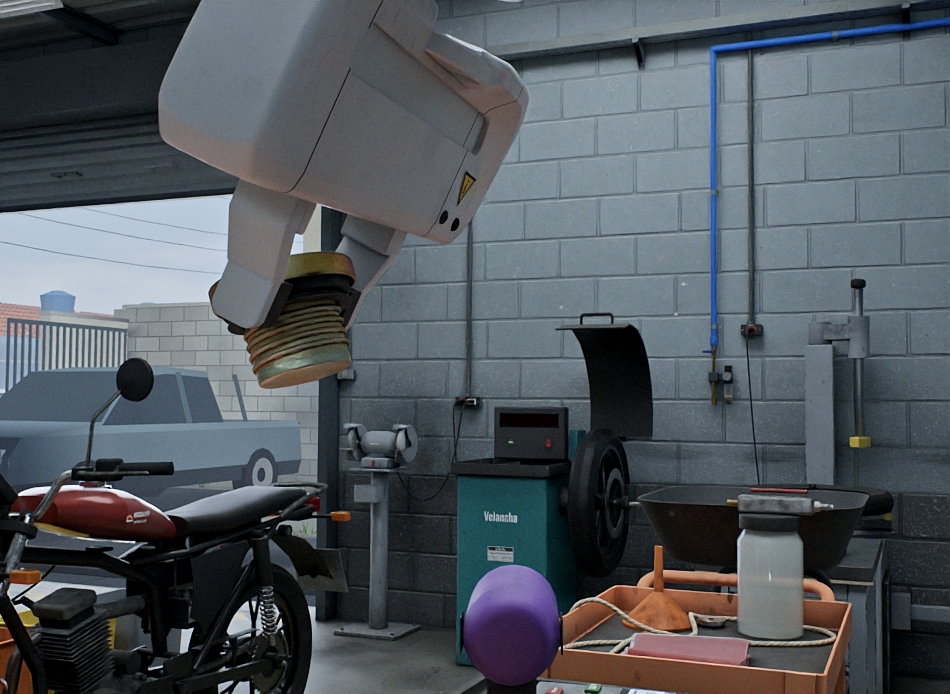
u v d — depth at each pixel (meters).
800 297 4.837
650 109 5.145
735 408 4.924
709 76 5.043
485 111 0.420
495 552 4.615
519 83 0.411
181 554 2.942
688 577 1.903
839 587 2.401
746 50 4.982
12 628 2.492
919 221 4.662
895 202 4.701
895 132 4.718
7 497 2.407
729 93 5.002
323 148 0.305
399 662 4.708
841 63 4.816
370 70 0.317
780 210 4.888
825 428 4.606
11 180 6.582
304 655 3.612
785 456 4.830
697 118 5.055
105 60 6.013
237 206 0.328
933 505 4.586
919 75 4.687
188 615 2.980
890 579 4.182
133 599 2.878
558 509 4.689
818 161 4.834
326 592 5.578
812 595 2.423
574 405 5.221
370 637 5.174
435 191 0.408
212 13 0.278
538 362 5.303
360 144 0.327
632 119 5.177
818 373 4.628
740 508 1.718
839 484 4.736
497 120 0.435
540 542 4.540
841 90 4.811
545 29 5.371
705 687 1.327
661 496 2.235
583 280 5.234
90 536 2.662
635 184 5.159
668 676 1.345
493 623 0.677
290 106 0.278
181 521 2.996
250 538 3.318
